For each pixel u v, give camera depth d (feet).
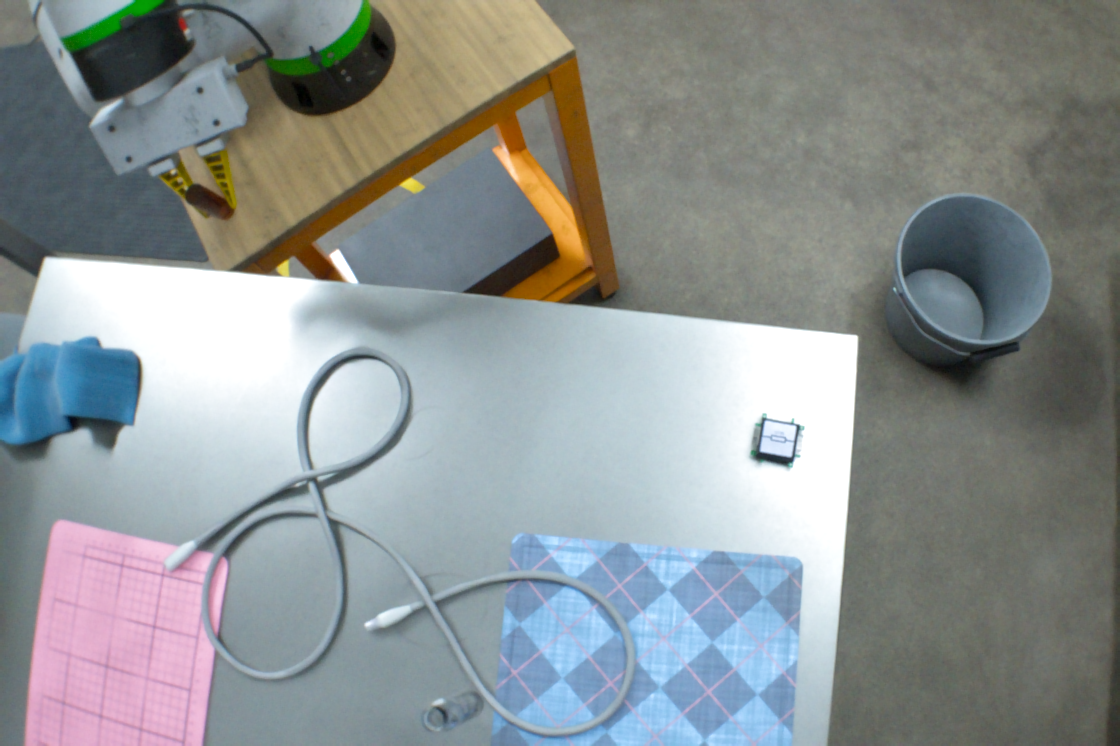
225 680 2.291
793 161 5.698
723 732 2.258
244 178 2.885
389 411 2.523
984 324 5.339
